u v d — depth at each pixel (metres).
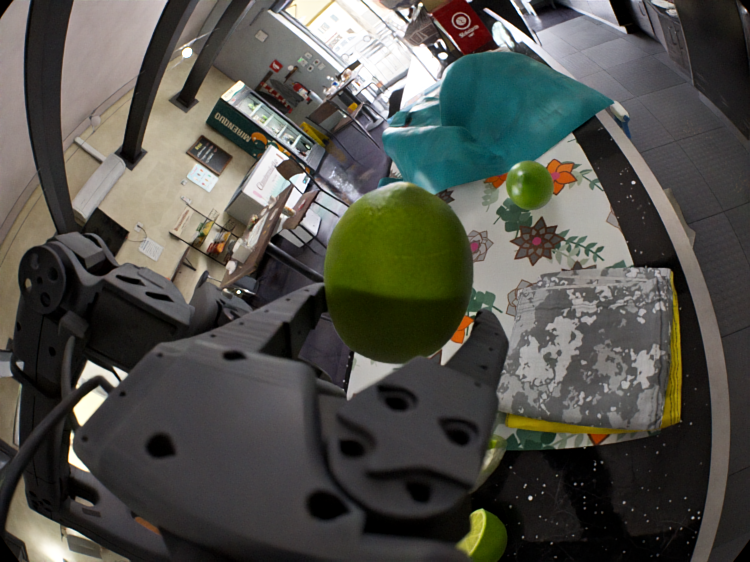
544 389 0.173
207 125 3.725
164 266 2.958
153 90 1.922
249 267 1.592
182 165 3.338
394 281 0.073
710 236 0.599
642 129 0.982
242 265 1.746
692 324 0.119
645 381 0.122
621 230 0.193
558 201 0.254
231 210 3.662
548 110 0.293
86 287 0.064
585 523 0.110
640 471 0.104
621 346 0.147
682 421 0.098
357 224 0.078
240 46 3.606
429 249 0.073
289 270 3.143
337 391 0.152
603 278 0.181
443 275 0.075
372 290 0.075
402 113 0.628
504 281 0.261
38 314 0.055
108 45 1.416
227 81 4.116
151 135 2.978
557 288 0.205
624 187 0.202
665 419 0.103
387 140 0.398
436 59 0.744
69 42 0.808
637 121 1.017
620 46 1.233
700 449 0.075
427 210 0.076
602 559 0.082
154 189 2.979
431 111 0.493
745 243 0.442
